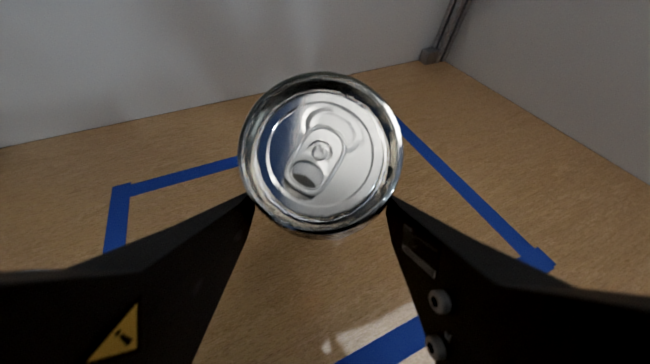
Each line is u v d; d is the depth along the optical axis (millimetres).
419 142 476
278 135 76
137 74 448
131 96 472
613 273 316
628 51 389
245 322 274
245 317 277
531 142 481
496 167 436
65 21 359
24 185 395
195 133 484
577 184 413
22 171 414
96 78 427
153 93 485
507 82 570
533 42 500
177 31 423
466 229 354
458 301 56
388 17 567
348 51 593
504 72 569
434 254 64
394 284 303
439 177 418
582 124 469
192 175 413
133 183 400
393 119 70
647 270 319
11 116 419
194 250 61
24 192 386
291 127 76
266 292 295
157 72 459
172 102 514
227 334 267
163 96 497
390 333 269
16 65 373
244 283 301
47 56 380
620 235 352
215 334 266
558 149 469
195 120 511
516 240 344
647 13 361
